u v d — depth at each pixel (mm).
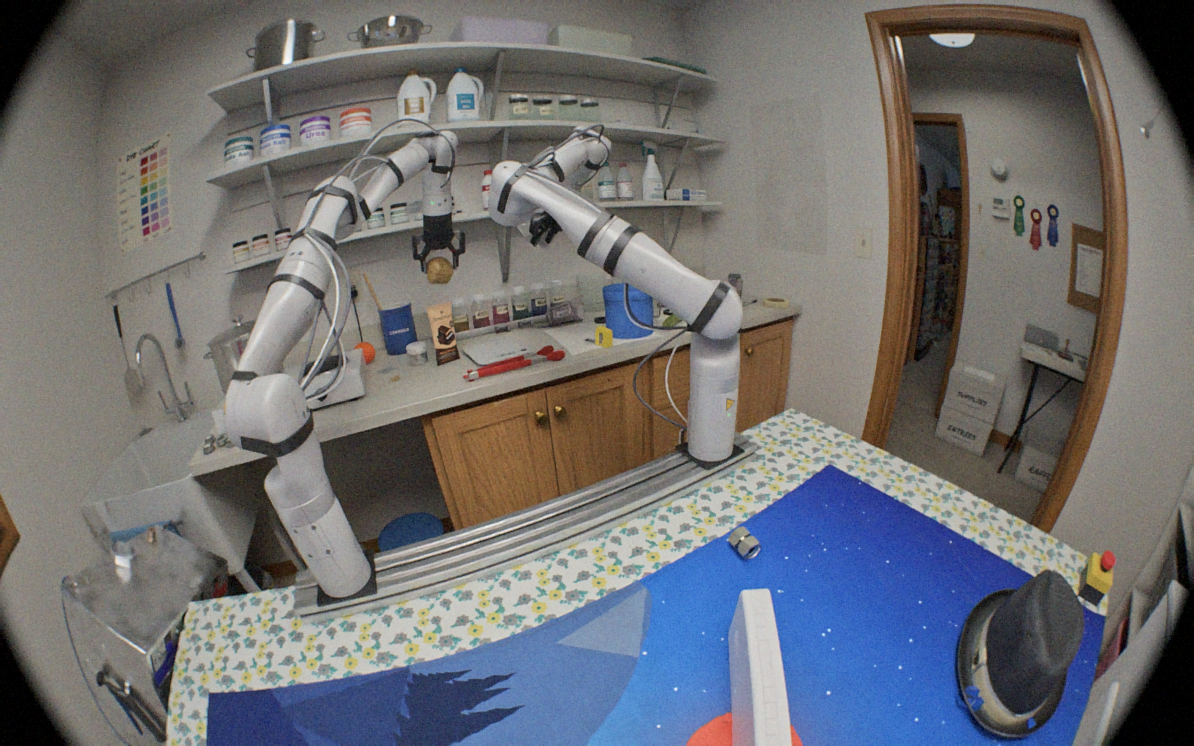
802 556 536
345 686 353
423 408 915
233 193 925
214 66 695
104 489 560
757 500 682
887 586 432
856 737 243
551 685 390
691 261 1974
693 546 600
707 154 1757
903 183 987
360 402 925
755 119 1443
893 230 1073
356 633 443
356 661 396
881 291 1196
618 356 1147
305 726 276
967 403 1697
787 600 465
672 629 457
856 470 708
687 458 770
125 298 766
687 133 1462
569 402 1151
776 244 1577
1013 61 767
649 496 677
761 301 1623
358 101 1051
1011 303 1491
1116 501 349
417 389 979
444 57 1027
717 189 1778
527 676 402
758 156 1506
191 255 907
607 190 1496
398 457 1530
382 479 1517
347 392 918
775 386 1635
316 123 897
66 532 311
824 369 1512
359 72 955
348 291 472
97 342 654
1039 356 1141
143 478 816
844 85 1025
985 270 1618
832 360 1466
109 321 733
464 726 329
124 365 812
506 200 653
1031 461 1246
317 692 332
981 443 1622
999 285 1547
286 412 381
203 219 898
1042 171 1009
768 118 1384
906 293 1124
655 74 1402
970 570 389
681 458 772
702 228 1948
